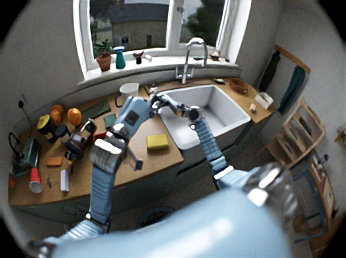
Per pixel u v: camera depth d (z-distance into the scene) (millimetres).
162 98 558
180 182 867
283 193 97
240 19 742
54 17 187
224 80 1027
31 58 234
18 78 214
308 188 887
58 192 299
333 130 482
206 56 574
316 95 696
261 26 770
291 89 1010
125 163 451
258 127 955
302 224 662
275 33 893
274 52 1102
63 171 342
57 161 371
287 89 1093
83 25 421
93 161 224
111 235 84
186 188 1254
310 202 774
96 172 238
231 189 120
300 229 588
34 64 277
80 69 524
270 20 707
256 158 1584
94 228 216
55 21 211
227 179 306
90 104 655
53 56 351
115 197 525
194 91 899
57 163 365
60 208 364
